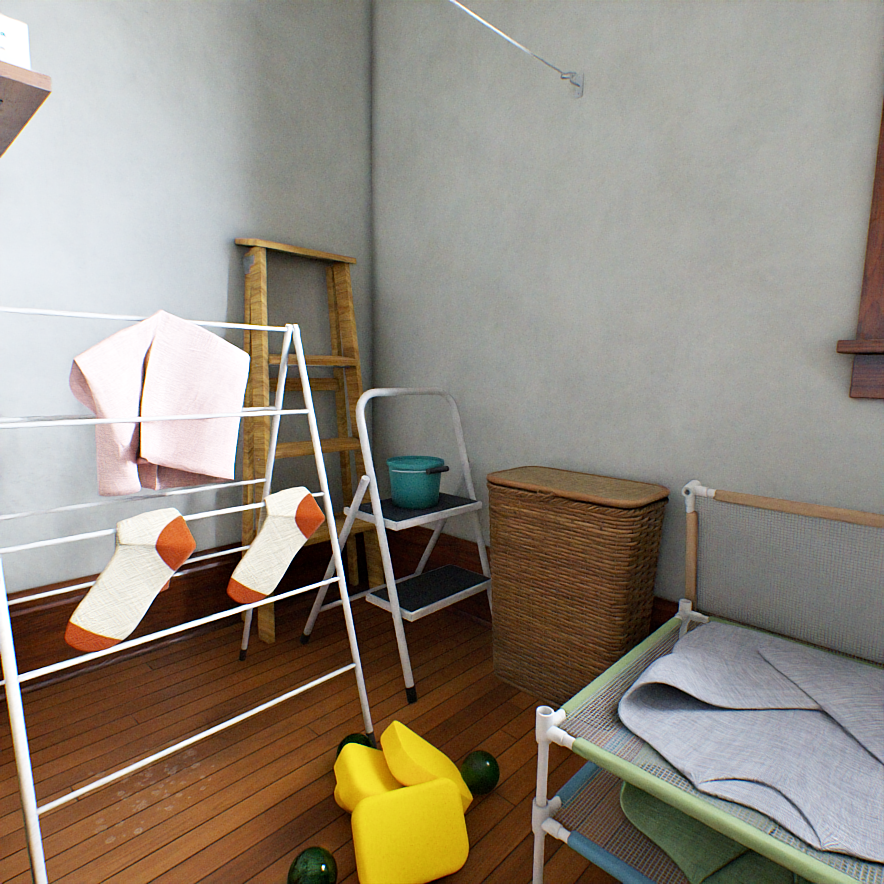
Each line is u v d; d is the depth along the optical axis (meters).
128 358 1.035
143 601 0.997
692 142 1.316
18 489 1.407
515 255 1.686
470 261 1.808
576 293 1.558
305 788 1.139
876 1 1.069
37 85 0.818
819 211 1.159
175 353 1.118
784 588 1.162
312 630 1.818
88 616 0.942
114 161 1.484
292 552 1.211
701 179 1.310
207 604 1.782
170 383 1.119
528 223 1.645
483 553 1.721
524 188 1.644
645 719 0.872
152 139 1.544
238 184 1.732
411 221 1.975
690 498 1.232
